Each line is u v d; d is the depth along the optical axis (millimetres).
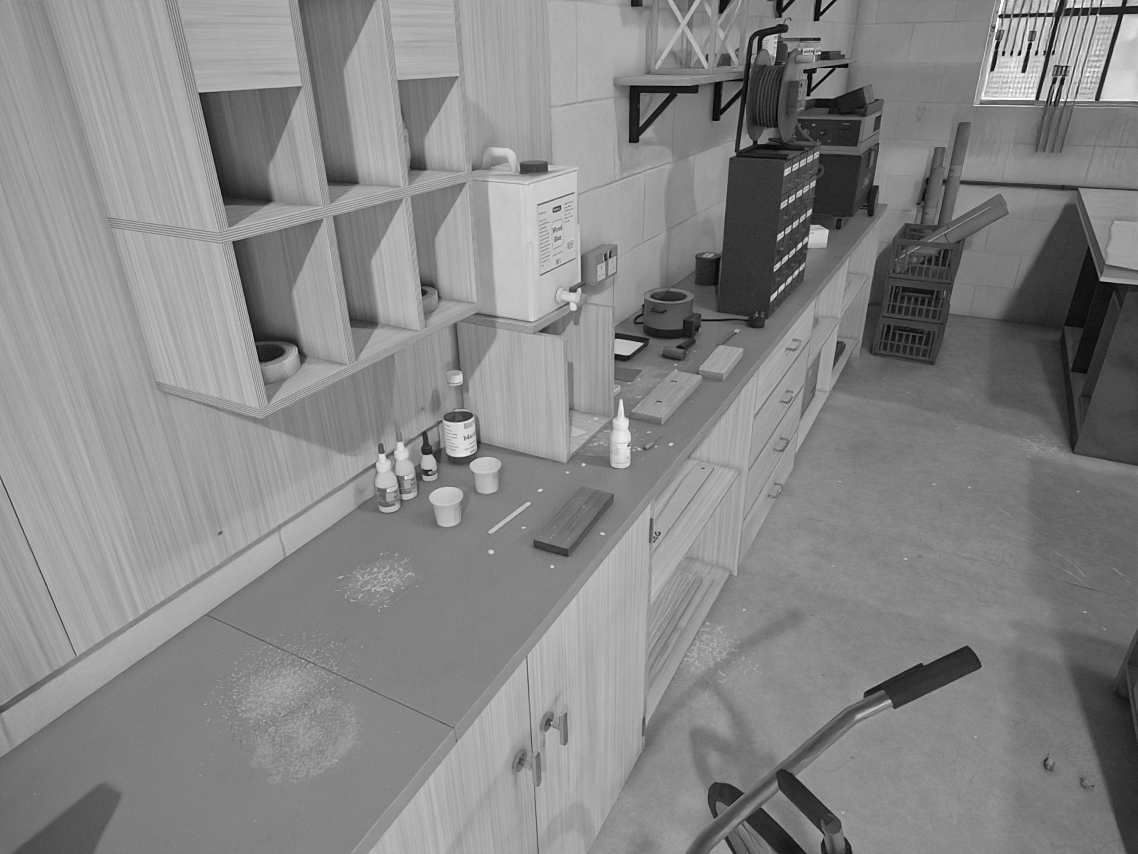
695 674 2262
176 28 750
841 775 1945
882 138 4975
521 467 1594
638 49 2142
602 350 1708
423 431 1607
